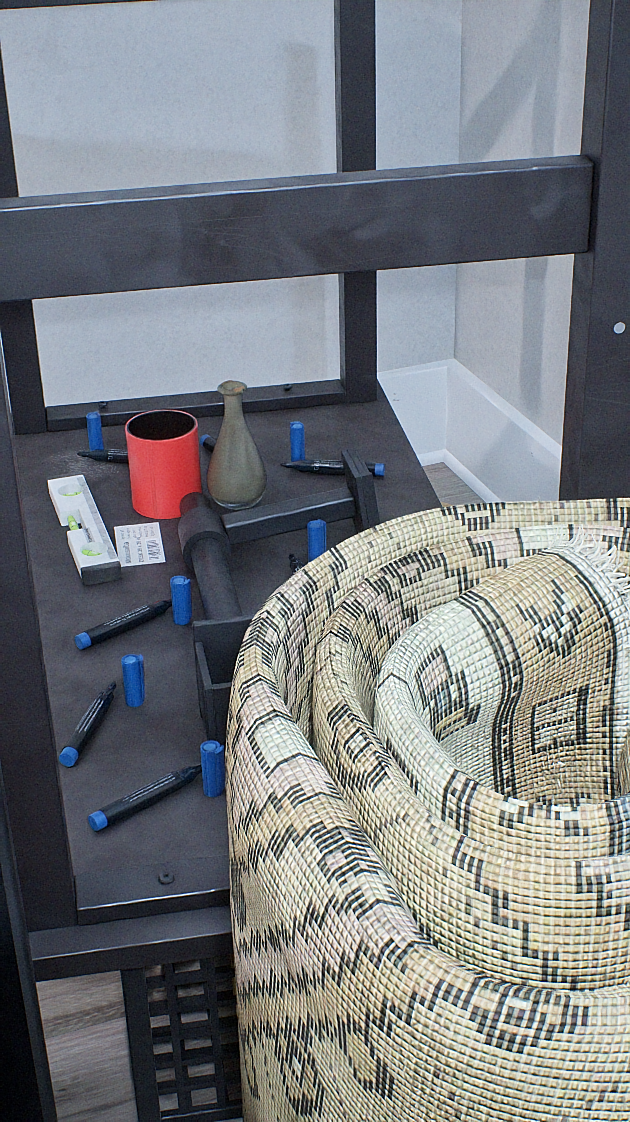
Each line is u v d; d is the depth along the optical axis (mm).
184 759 1412
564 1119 571
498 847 652
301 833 644
